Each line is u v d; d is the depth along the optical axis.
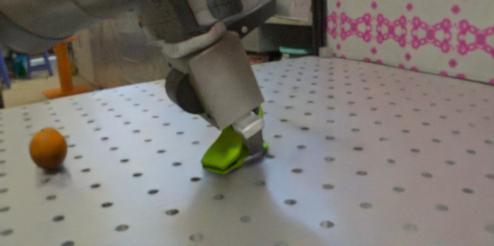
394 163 0.458
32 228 0.351
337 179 0.428
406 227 0.338
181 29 0.378
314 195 0.398
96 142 0.570
